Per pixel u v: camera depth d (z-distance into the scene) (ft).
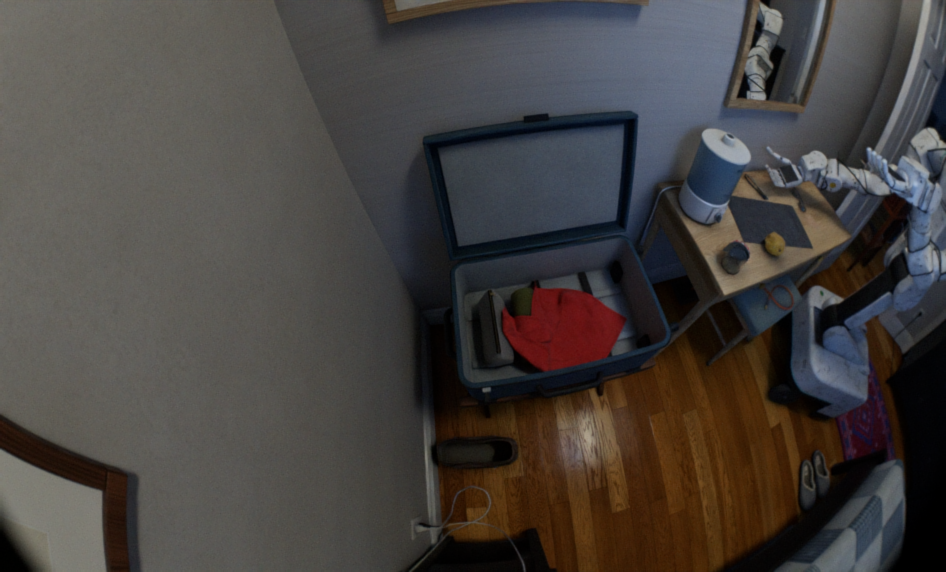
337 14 1.609
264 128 1.438
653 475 2.837
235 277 1.118
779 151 2.614
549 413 3.765
